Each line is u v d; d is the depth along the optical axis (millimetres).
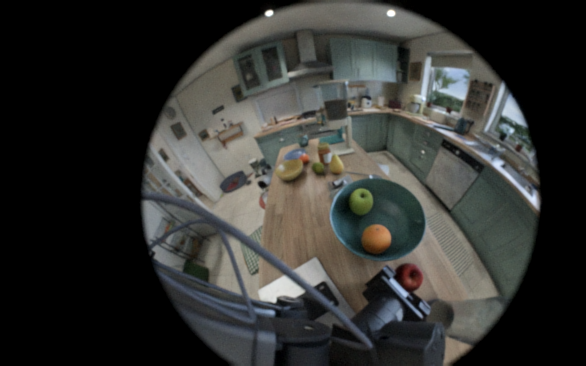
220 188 1974
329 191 506
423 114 1643
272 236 382
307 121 1623
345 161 655
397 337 62
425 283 240
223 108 1316
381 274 187
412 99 1373
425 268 267
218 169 2072
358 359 57
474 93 687
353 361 58
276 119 1770
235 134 1745
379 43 1025
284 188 549
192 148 1292
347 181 498
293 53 1111
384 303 135
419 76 1289
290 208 462
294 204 475
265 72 1060
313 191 515
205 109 1143
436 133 1138
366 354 57
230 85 1103
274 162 1988
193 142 1302
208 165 1753
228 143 1810
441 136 1085
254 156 2250
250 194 1949
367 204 330
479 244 862
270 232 393
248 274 1021
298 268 298
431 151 1320
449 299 192
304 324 88
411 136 1585
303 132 1766
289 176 524
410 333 61
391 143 2159
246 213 1642
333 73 1354
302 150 785
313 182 556
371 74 1455
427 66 1079
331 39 925
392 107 1889
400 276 221
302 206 464
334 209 341
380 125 2008
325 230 387
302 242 363
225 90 1119
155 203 561
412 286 198
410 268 224
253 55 800
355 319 114
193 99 885
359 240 337
